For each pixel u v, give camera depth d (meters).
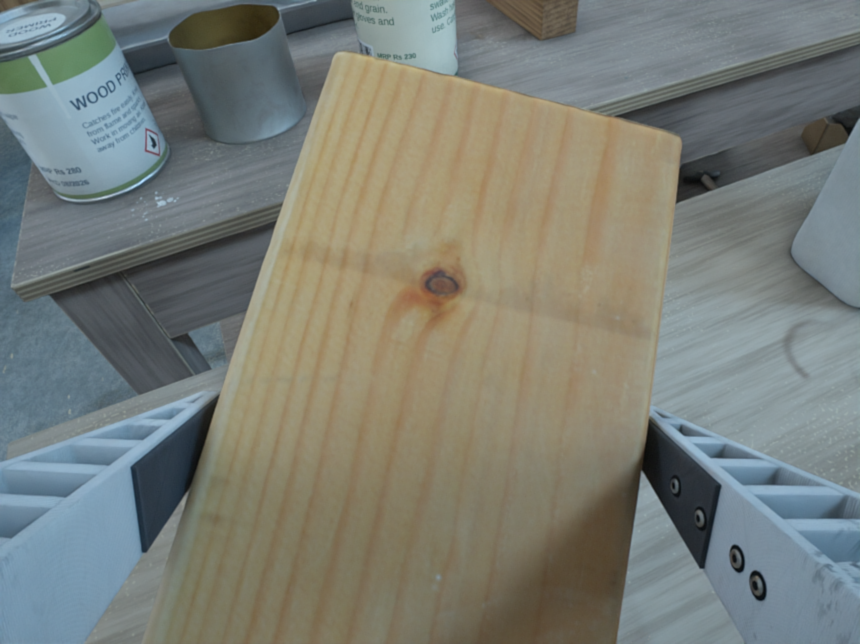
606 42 0.587
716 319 0.374
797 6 0.617
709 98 0.573
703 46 0.567
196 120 0.548
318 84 0.575
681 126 0.587
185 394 0.369
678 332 0.370
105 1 0.643
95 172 0.449
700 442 0.107
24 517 0.074
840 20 0.587
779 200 0.448
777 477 0.096
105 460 0.095
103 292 0.457
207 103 0.486
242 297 0.519
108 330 0.485
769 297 0.383
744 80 0.575
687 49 0.565
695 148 0.621
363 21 0.484
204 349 1.372
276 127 0.510
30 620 0.065
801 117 0.656
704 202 0.453
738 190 0.460
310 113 0.537
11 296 1.558
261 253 0.492
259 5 0.504
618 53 0.569
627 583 0.273
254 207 0.446
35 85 0.389
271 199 0.451
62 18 0.411
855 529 0.075
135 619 0.279
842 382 0.335
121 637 0.274
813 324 0.365
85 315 0.465
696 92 0.560
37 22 0.411
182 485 0.106
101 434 0.099
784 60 0.559
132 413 0.362
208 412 0.118
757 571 0.078
